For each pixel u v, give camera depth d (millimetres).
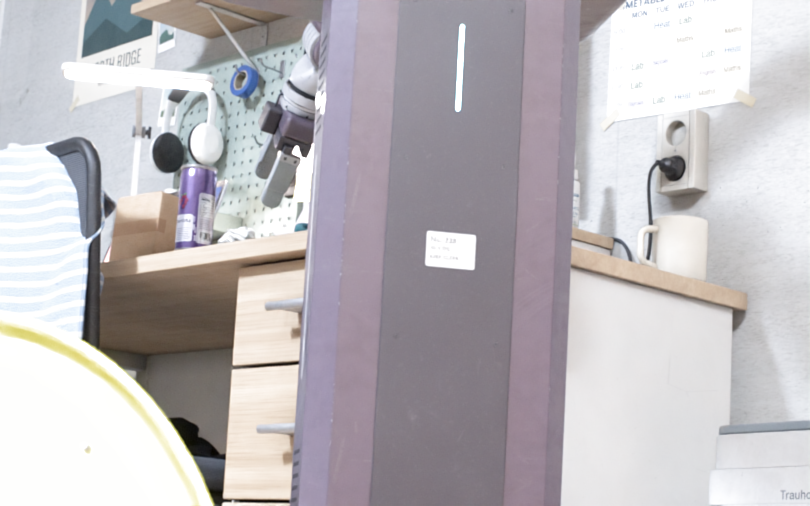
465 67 1676
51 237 2547
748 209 2589
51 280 2539
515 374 1637
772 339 2521
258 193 3387
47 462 867
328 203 1644
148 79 3118
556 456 1645
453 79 1672
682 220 2502
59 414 937
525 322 1647
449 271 1639
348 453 1594
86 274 2471
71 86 3959
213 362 3303
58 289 2510
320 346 1619
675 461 2409
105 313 2935
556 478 1642
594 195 2806
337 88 1663
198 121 3564
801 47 2569
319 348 1619
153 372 3431
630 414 2349
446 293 1635
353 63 1658
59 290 2508
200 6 3399
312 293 1635
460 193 1654
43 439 884
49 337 980
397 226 1637
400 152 1649
